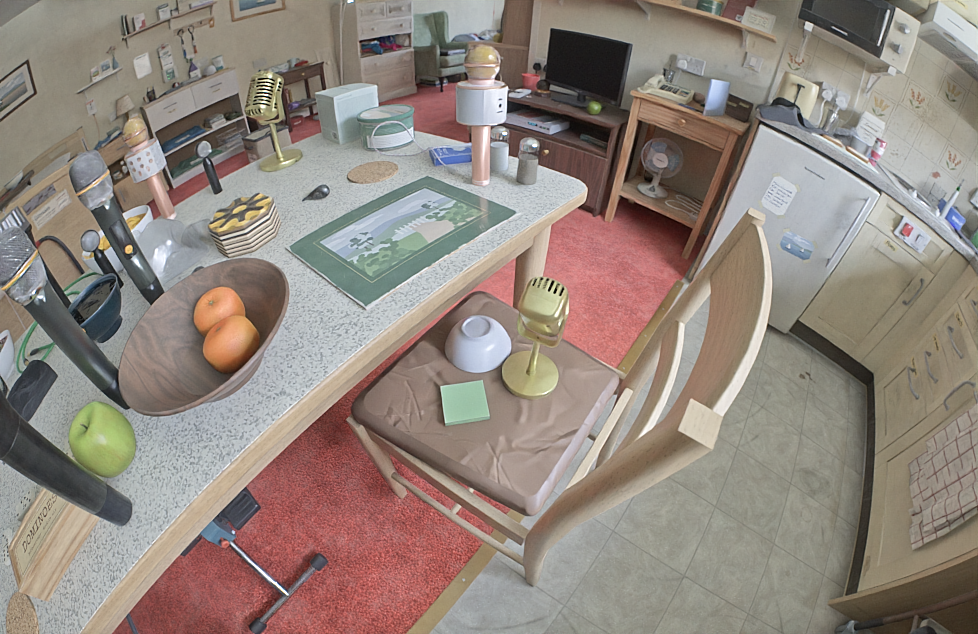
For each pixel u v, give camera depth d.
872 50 0.624
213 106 2.309
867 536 0.838
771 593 0.874
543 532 0.493
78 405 0.297
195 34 1.676
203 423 0.312
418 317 0.435
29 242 0.138
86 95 1.179
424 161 0.673
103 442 0.229
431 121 2.926
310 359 0.369
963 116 0.599
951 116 0.652
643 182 1.912
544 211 0.569
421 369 0.699
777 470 1.124
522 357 0.713
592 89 1.591
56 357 0.336
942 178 0.869
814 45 0.934
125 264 0.321
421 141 0.746
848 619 0.788
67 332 0.204
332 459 1.064
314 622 0.782
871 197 0.883
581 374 0.715
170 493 0.264
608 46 1.362
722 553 0.956
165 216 0.543
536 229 0.556
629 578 0.916
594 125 1.940
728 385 0.242
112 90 1.374
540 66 1.818
